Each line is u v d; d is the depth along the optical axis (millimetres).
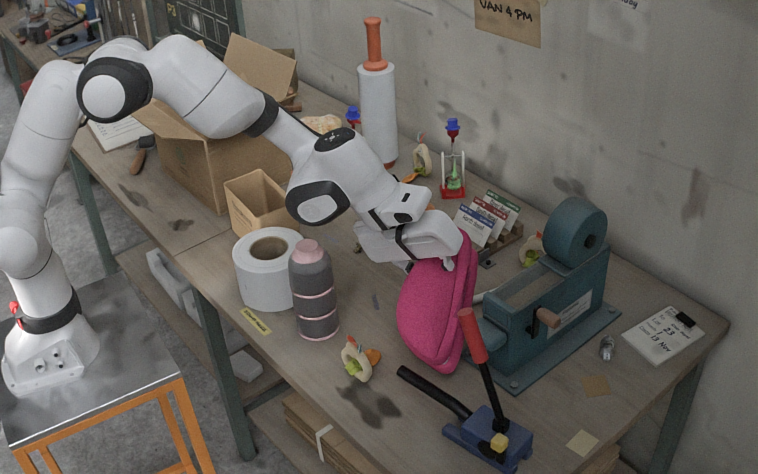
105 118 1120
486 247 1695
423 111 2047
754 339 1452
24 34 3285
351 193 1281
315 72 2404
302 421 1964
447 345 1351
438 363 1345
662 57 1369
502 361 1388
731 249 1419
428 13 1854
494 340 1319
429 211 1336
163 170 2062
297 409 1989
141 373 1420
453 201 1877
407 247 1372
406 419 1345
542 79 1652
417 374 1346
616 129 1543
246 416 2141
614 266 1646
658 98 1420
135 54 1159
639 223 1599
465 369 1434
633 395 1349
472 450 1267
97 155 2174
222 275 1696
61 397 1371
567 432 1295
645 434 1854
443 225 1311
